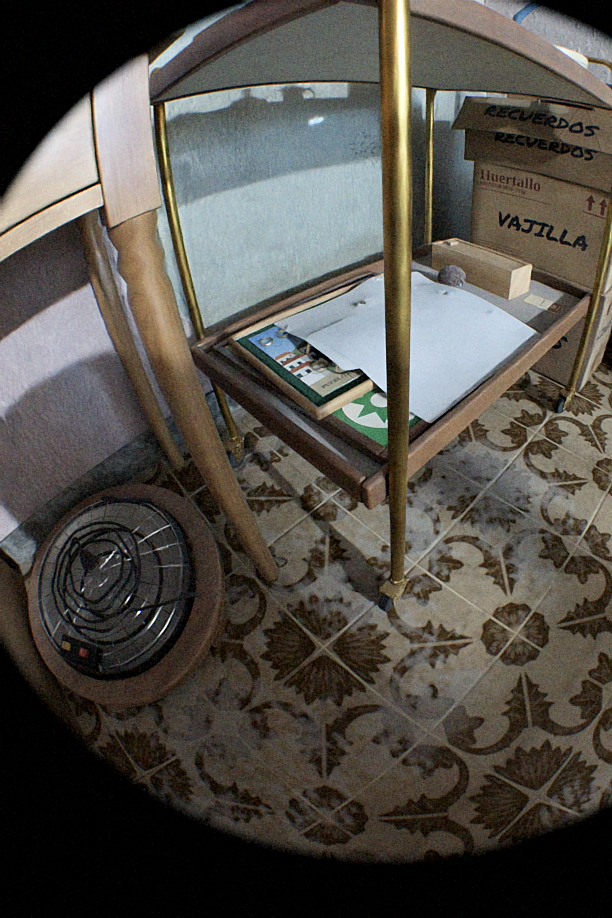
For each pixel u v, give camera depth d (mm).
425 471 769
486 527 672
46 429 548
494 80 430
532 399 920
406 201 210
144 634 477
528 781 341
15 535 525
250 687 462
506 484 740
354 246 949
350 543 655
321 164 745
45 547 543
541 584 584
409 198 210
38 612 439
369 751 398
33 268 410
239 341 577
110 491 660
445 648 516
